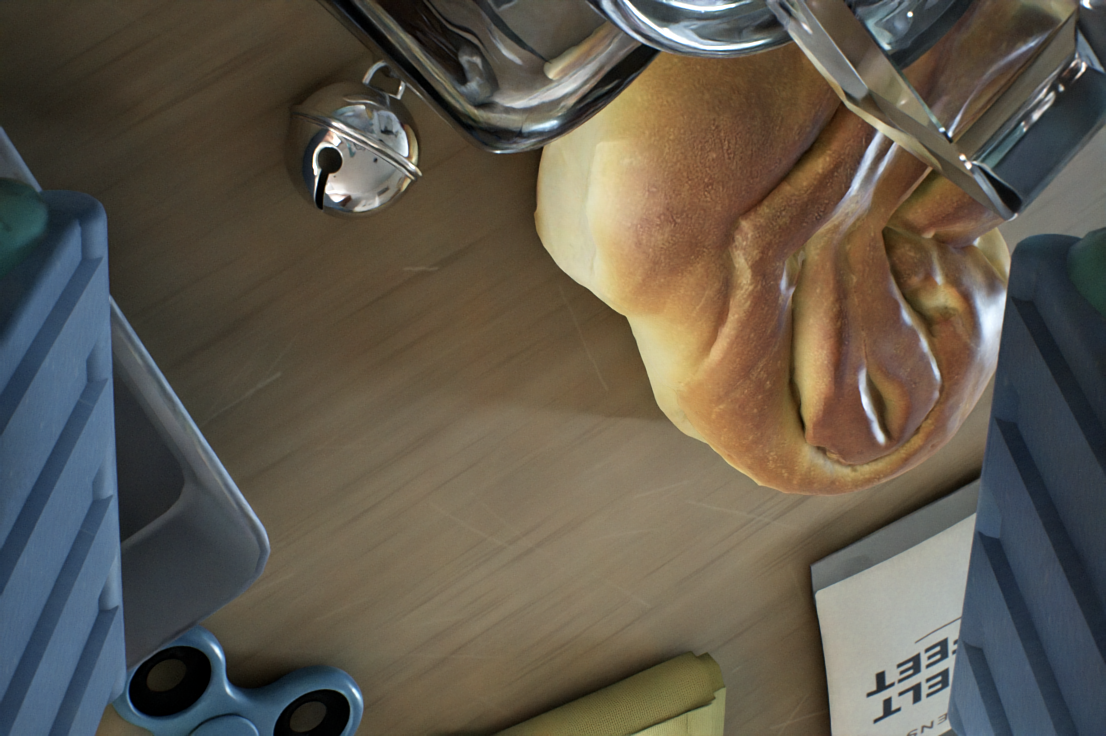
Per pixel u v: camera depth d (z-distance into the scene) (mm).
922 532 657
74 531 93
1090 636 79
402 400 546
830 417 551
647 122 502
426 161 514
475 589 589
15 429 79
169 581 511
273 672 569
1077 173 621
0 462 77
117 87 467
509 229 536
